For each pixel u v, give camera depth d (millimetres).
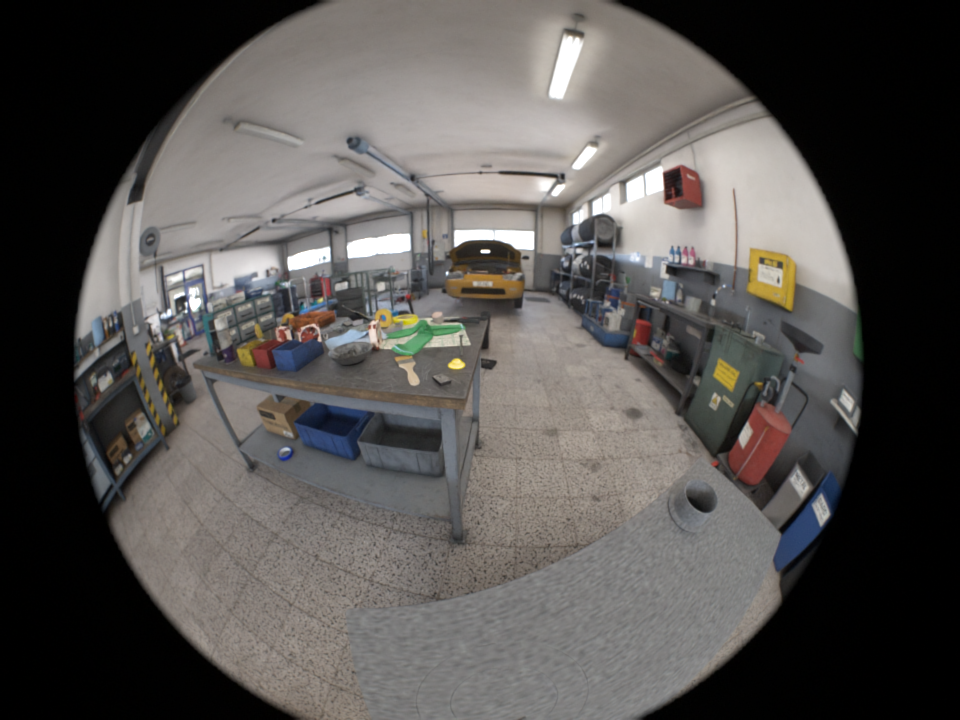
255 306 1074
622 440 1488
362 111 1639
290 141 1666
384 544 881
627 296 3050
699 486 364
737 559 154
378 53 659
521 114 1964
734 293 1249
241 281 7162
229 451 1208
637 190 2848
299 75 564
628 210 3144
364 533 920
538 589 283
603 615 205
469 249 4479
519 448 1510
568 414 1827
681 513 332
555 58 748
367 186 4769
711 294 1609
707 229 1436
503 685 113
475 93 1544
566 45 491
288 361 649
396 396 572
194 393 1736
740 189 721
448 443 654
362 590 644
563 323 4430
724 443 1048
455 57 881
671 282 2170
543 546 876
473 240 4160
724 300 1416
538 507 1087
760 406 694
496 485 1241
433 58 875
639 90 786
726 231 1154
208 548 477
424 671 139
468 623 231
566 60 721
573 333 3843
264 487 1029
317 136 1901
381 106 1628
